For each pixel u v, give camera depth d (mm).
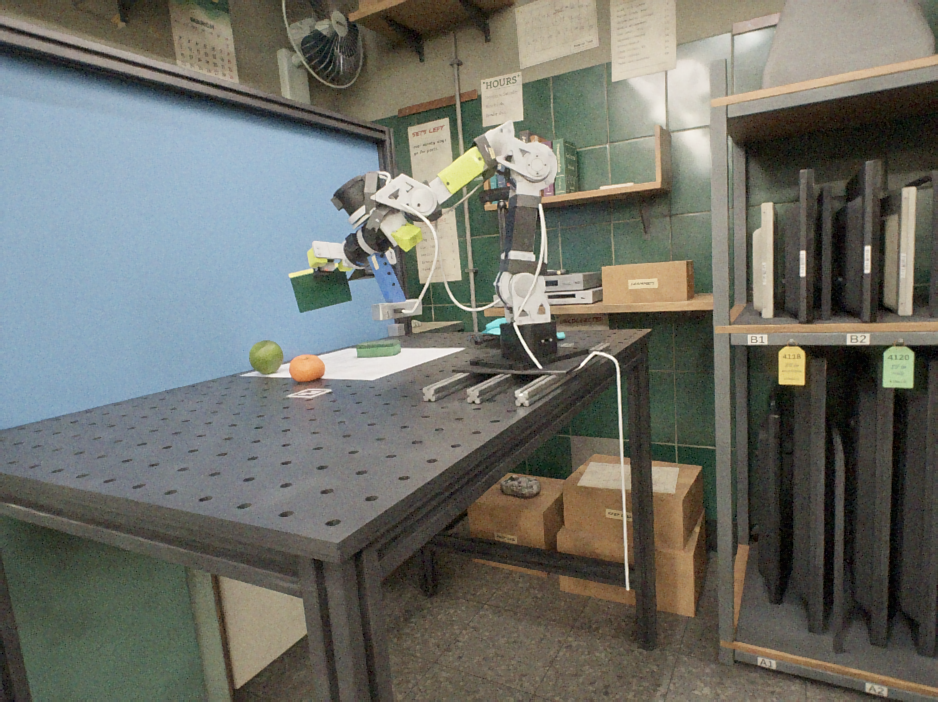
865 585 1421
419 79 2325
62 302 977
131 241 1080
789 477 1899
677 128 1889
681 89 1863
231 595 1471
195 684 1288
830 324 1260
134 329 1085
